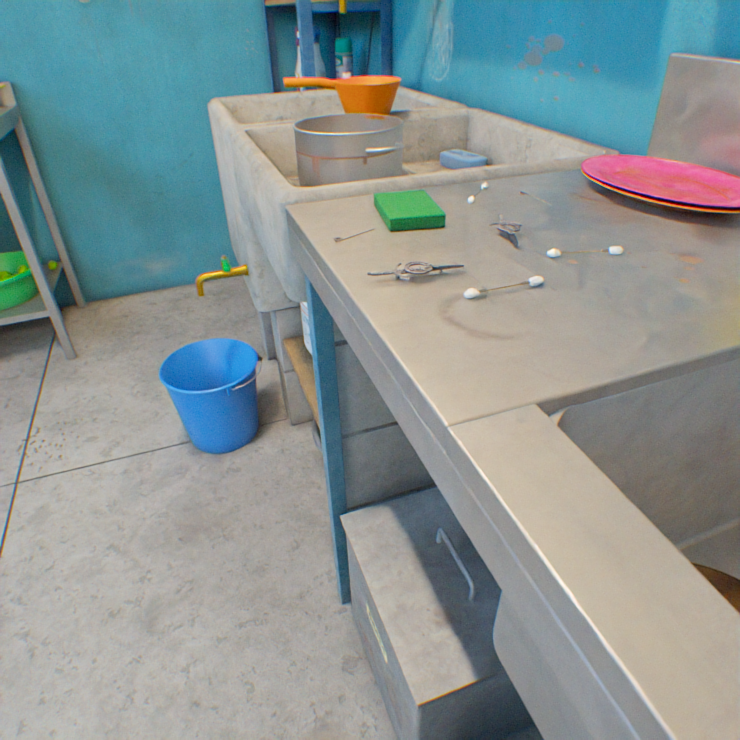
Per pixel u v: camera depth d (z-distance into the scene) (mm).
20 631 1131
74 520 1388
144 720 984
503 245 562
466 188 734
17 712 991
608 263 520
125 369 1972
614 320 428
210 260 2531
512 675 448
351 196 755
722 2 683
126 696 1020
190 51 2042
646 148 864
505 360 384
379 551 906
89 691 1027
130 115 2091
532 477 290
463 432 322
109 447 1621
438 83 1471
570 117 1016
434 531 937
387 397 432
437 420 338
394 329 423
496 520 286
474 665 742
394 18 1637
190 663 1075
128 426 1702
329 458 919
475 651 759
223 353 1658
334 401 853
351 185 759
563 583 236
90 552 1304
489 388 357
